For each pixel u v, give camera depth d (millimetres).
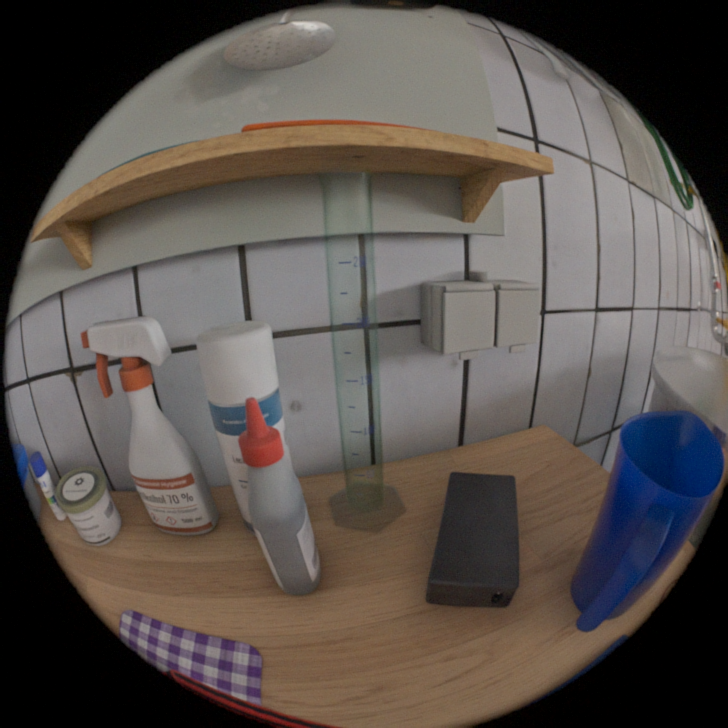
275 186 283
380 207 315
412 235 362
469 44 257
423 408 434
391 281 373
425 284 366
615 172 402
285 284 345
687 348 455
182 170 191
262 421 214
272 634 198
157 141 228
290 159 227
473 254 387
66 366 292
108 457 342
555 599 206
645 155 407
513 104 330
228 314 338
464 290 339
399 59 257
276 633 200
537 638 173
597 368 507
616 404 558
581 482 348
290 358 371
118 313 300
